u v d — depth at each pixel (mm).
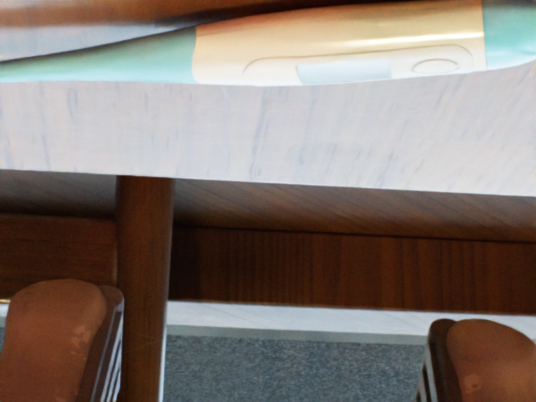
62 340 149
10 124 287
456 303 912
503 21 225
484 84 265
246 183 842
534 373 154
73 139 294
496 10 225
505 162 302
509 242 933
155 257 674
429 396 158
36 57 247
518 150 295
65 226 678
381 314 915
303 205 877
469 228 912
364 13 229
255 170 309
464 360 153
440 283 917
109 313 155
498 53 229
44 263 669
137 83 267
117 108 278
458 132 287
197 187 850
